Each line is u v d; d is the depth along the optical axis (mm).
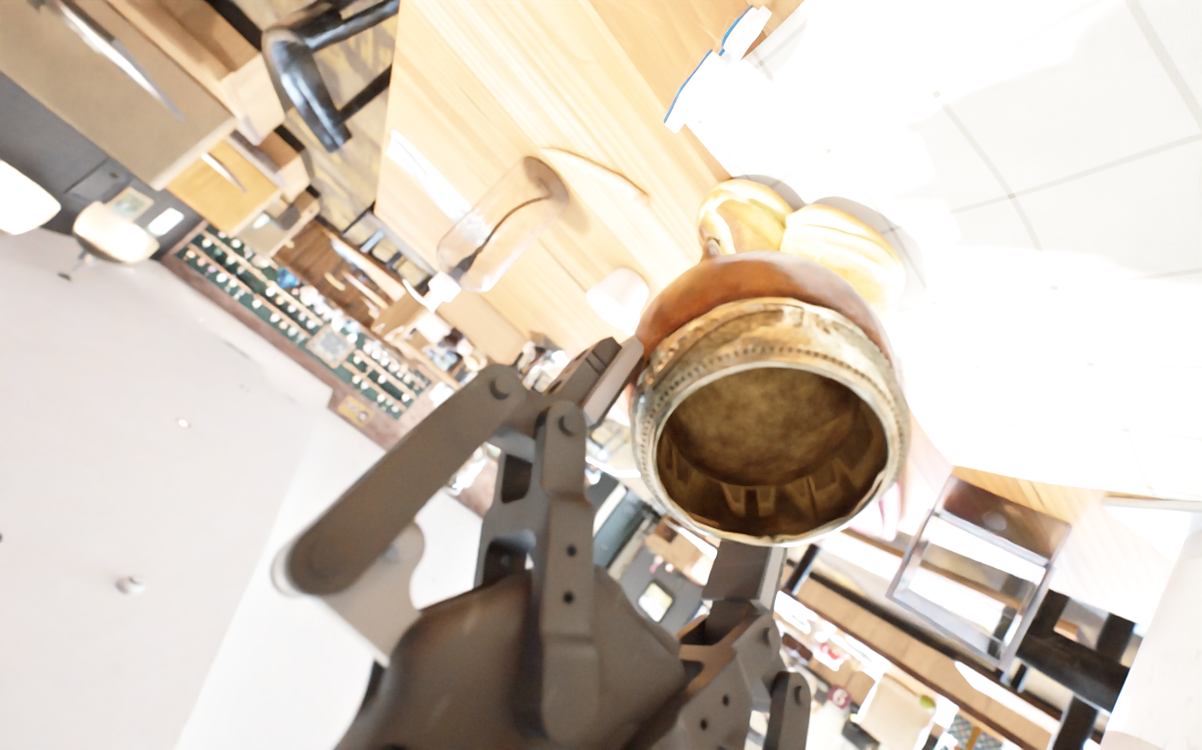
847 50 229
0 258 4478
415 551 88
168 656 2082
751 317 122
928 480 511
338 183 5246
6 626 1733
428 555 7171
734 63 248
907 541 2818
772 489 161
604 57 332
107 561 2296
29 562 2013
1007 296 278
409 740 78
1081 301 252
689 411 199
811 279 135
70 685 1713
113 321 5075
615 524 12394
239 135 4505
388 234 3030
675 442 183
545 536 101
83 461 2800
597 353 141
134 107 3046
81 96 2941
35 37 2829
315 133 1009
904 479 545
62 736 1562
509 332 1286
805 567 2763
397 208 1082
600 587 111
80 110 2947
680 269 498
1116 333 254
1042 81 192
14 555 1994
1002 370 324
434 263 1315
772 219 319
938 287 304
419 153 711
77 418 3127
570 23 327
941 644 4210
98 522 2471
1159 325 237
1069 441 336
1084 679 730
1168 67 168
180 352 5723
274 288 10143
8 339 3376
